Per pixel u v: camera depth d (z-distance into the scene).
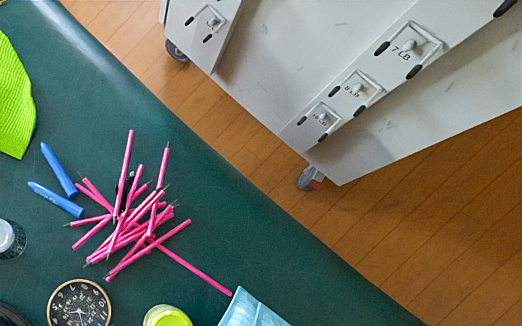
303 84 0.853
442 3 0.565
